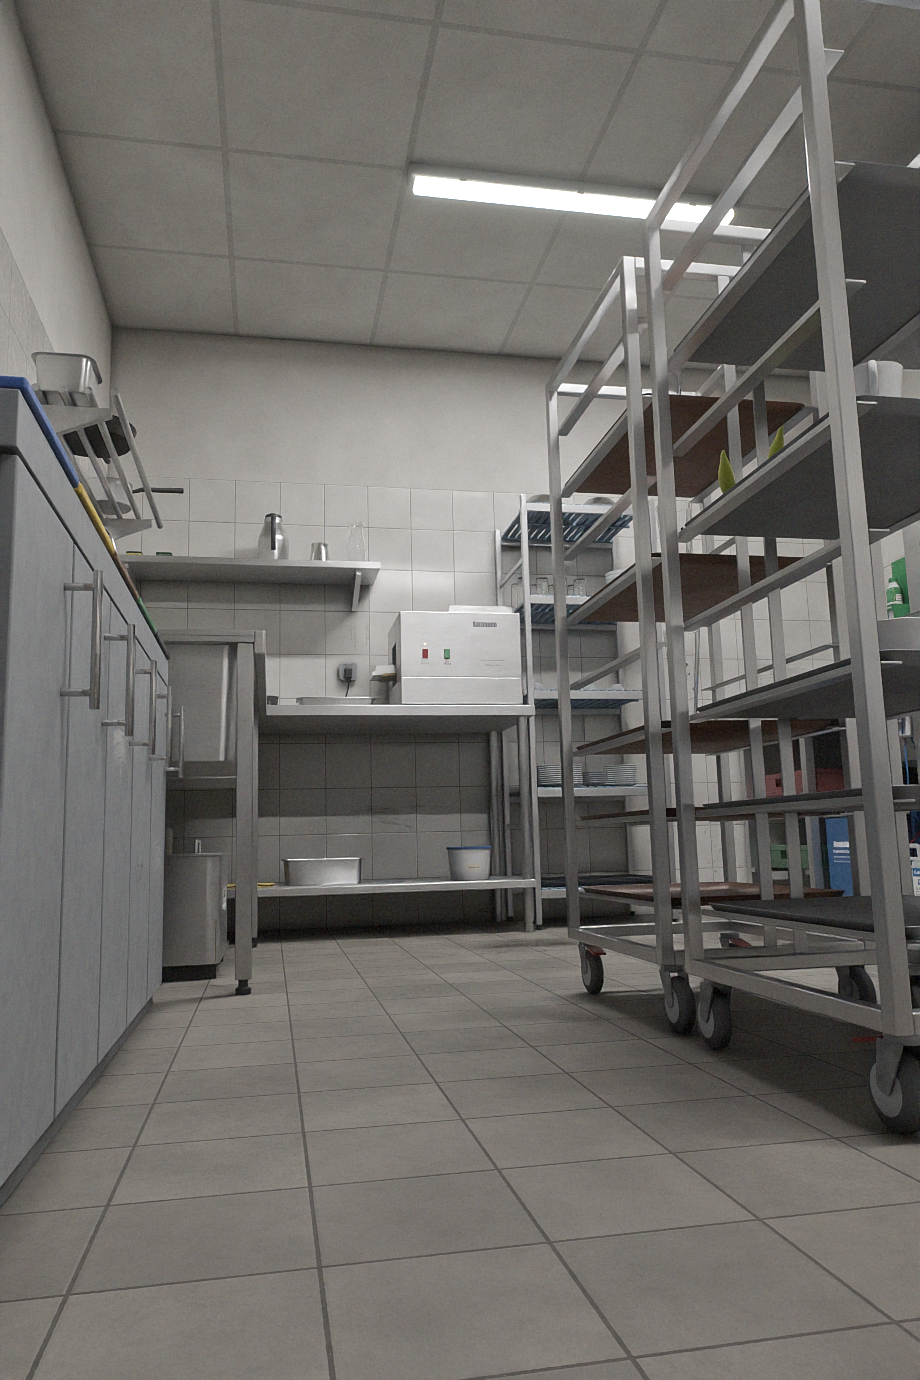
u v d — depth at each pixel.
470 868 3.851
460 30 2.857
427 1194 0.981
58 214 3.301
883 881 1.118
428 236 3.822
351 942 3.552
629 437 1.908
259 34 2.852
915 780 4.219
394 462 4.583
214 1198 0.986
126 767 1.676
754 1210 0.917
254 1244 0.869
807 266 1.491
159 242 3.815
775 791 4.416
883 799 1.133
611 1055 1.588
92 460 2.970
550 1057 1.585
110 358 4.379
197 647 2.482
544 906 4.398
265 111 3.151
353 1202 0.965
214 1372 0.658
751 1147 1.102
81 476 3.100
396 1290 0.772
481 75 3.026
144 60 2.935
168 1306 0.755
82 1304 0.762
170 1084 1.471
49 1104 1.096
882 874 1.119
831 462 1.409
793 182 3.562
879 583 1.802
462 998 2.209
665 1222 0.894
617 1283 0.774
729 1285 0.765
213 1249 0.860
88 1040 1.332
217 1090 1.427
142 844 1.891
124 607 1.647
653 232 1.824
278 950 3.343
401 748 4.383
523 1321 0.717
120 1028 1.618
